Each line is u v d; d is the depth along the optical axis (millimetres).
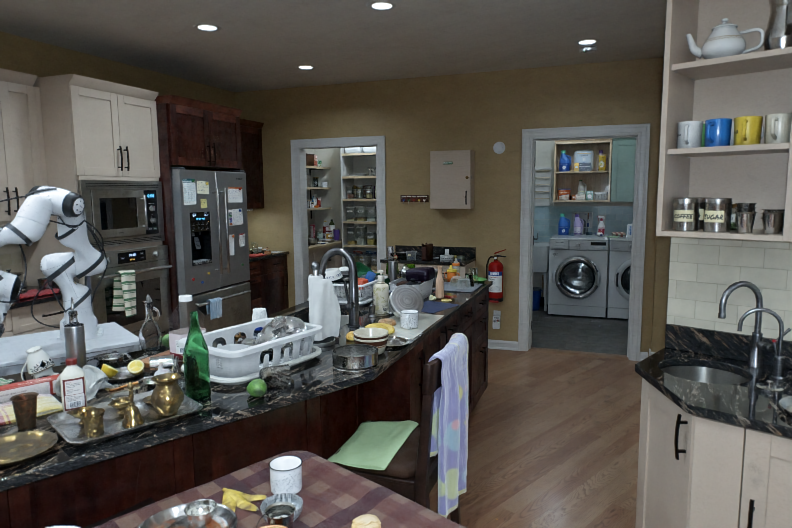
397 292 2943
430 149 5765
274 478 1552
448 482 1980
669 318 2380
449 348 1992
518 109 5420
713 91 2185
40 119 3940
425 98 5721
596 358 5389
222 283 5153
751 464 1678
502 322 5716
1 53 4001
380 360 2248
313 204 7846
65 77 3835
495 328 5699
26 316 3605
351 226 7855
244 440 2059
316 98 6137
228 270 5132
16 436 1545
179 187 4603
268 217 6521
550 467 3277
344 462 2011
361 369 2113
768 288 2127
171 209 4627
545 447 3532
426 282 3510
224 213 5145
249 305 5554
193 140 4814
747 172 2133
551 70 5277
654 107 5016
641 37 4300
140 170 4425
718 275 2239
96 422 1554
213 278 5033
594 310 7053
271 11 3605
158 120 4566
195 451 1926
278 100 6300
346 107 6029
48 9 3527
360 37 4230
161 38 4208
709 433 1749
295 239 6413
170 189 4608
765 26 2052
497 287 5526
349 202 7945
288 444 2191
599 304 7022
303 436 2236
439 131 5711
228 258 5119
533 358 5407
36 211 2210
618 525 2704
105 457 1485
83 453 1464
